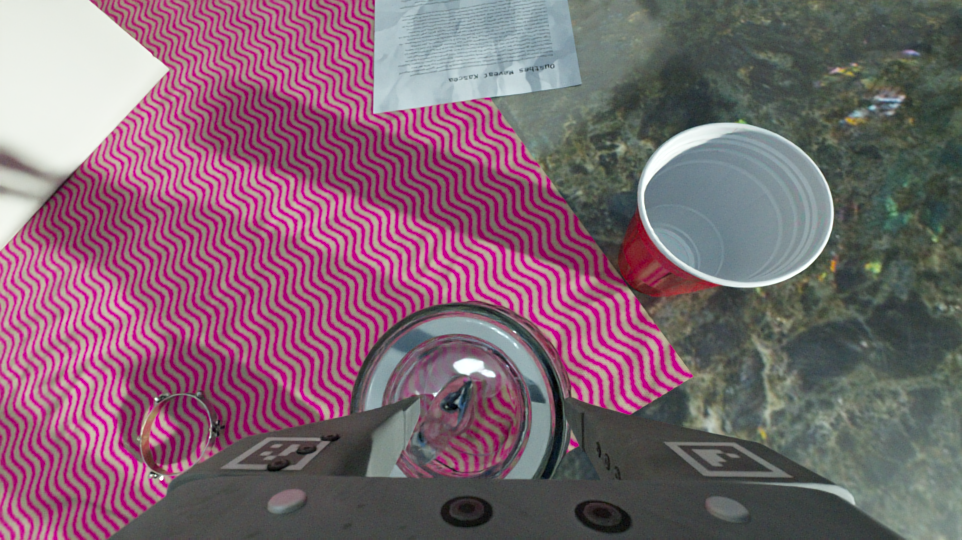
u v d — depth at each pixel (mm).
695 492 64
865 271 286
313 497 63
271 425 313
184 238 373
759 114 330
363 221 352
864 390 266
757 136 207
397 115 378
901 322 274
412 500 62
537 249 323
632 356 291
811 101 327
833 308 282
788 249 204
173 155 402
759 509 59
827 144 315
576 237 321
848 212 299
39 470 330
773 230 222
